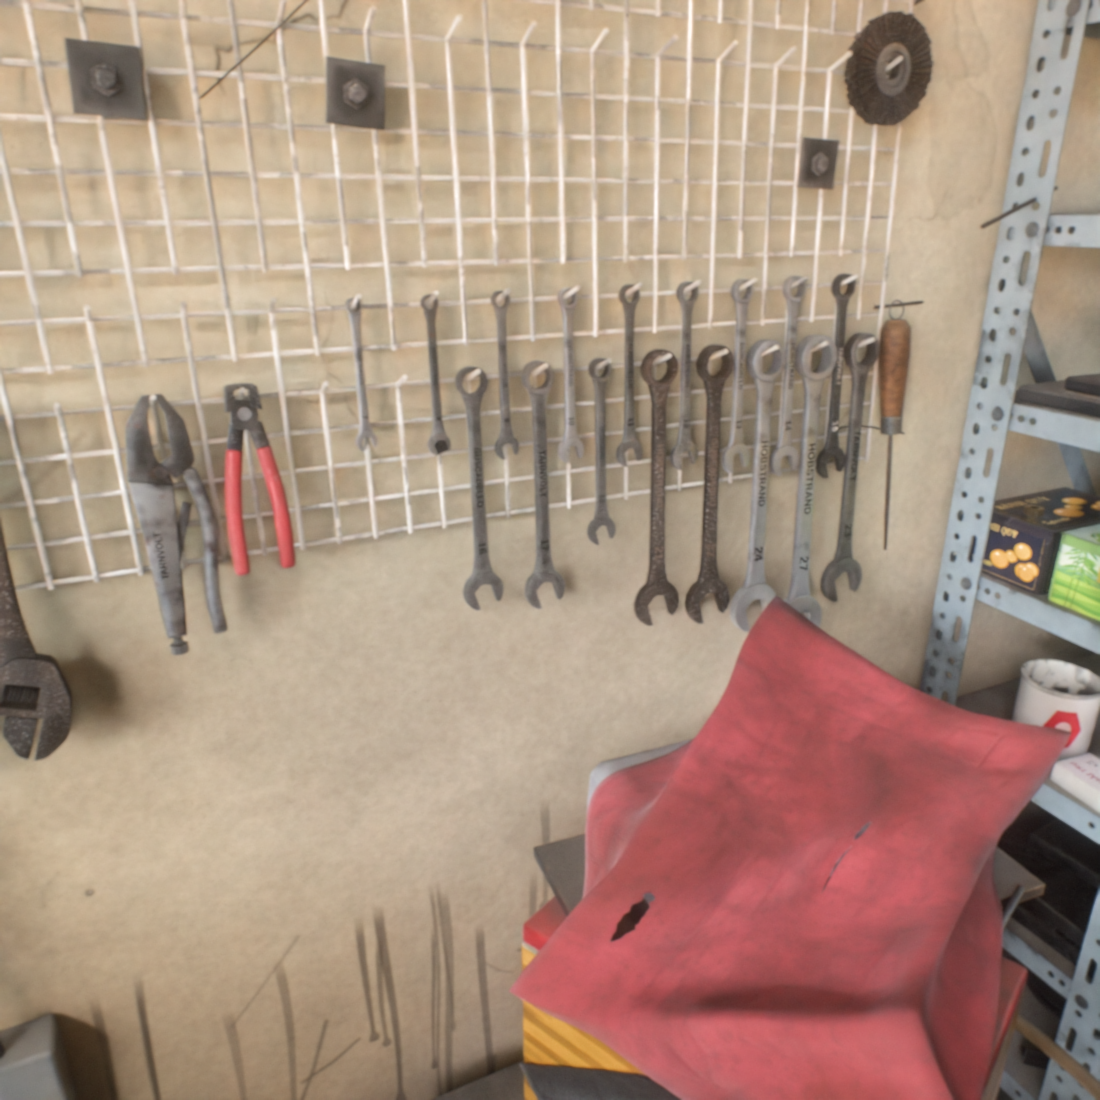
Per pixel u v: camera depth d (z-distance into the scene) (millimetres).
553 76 661
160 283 594
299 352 631
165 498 606
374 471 703
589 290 732
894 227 848
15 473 594
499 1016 973
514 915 932
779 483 892
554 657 842
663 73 698
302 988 843
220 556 655
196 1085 827
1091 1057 921
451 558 759
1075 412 844
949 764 768
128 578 649
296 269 628
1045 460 1064
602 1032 638
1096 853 1026
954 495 966
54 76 533
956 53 812
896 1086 592
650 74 693
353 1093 917
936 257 883
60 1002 738
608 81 681
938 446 975
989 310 891
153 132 547
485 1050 982
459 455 730
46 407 589
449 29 620
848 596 993
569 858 834
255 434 617
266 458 623
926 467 978
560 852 841
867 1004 624
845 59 722
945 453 984
